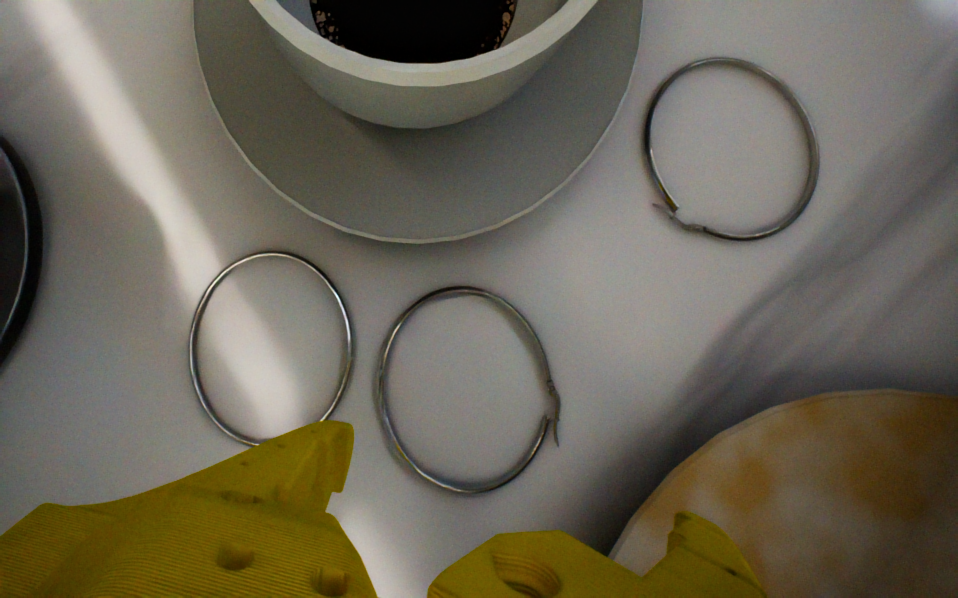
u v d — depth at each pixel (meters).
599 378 0.164
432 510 0.160
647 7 0.185
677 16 0.183
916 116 0.172
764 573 0.143
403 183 0.166
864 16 0.179
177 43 0.193
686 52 0.181
